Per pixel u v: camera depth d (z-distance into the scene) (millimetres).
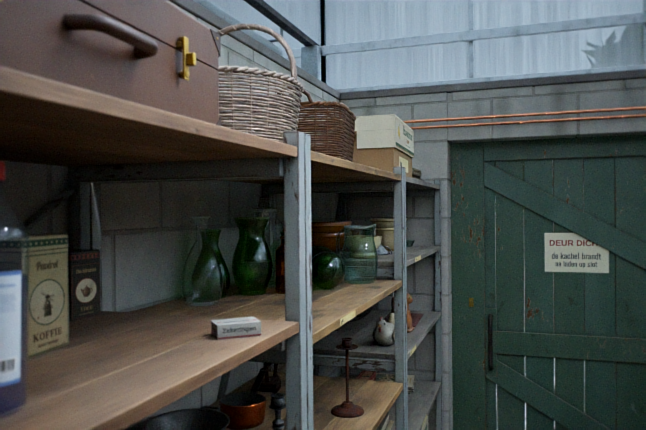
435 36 3079
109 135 761
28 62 575
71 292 1128
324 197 2948
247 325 973
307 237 1145
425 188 2870
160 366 795
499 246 3098
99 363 814
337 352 2205
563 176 2993
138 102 755
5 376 596
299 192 1105
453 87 2997
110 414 609
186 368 784
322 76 3312
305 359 1129
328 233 2349
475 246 3122
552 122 2853
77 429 568
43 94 518
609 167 2925
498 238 3099
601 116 2752
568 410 2983
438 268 3004
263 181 2011
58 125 669
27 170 1179
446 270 3025
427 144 3050
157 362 817
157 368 785
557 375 3013
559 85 2842
